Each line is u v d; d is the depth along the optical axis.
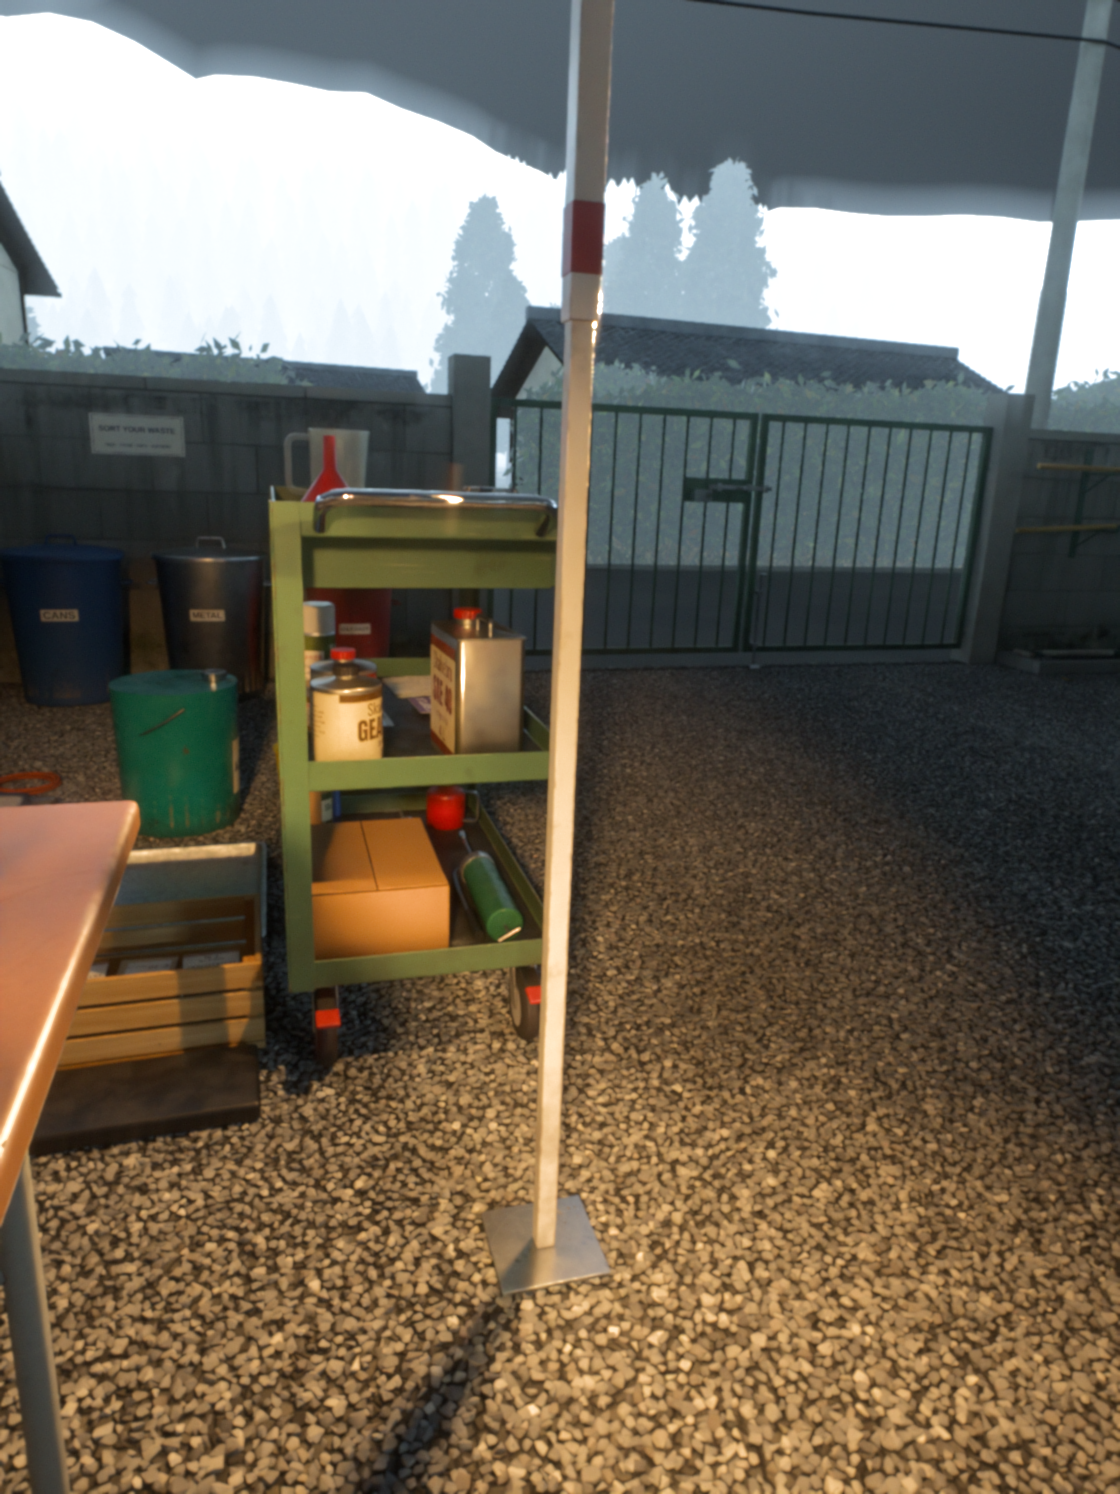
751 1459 0.943
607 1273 1.147
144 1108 1.364
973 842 2.595
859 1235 1.226
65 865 0.521
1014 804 2.914
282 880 2.191
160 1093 1.397
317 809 1.786
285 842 1.382
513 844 2.460
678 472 11.153
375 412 4.036
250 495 3.988
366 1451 0.935
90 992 1.460
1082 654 5.159
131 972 1.542
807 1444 0.959
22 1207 0.586
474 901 1.697
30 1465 0.634
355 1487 0.907
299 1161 1.326
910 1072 1.579
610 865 2.352
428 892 1.504
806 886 2.271
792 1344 1.069
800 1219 1.249
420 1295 1.112
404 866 1.565
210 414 3.868
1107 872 2.435
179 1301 1.096
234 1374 1.012
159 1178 1.285
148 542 3.927
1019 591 5.164
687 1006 1.740
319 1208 1.238
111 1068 1.449
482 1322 1.086
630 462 10.963
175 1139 1.354
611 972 1.850
